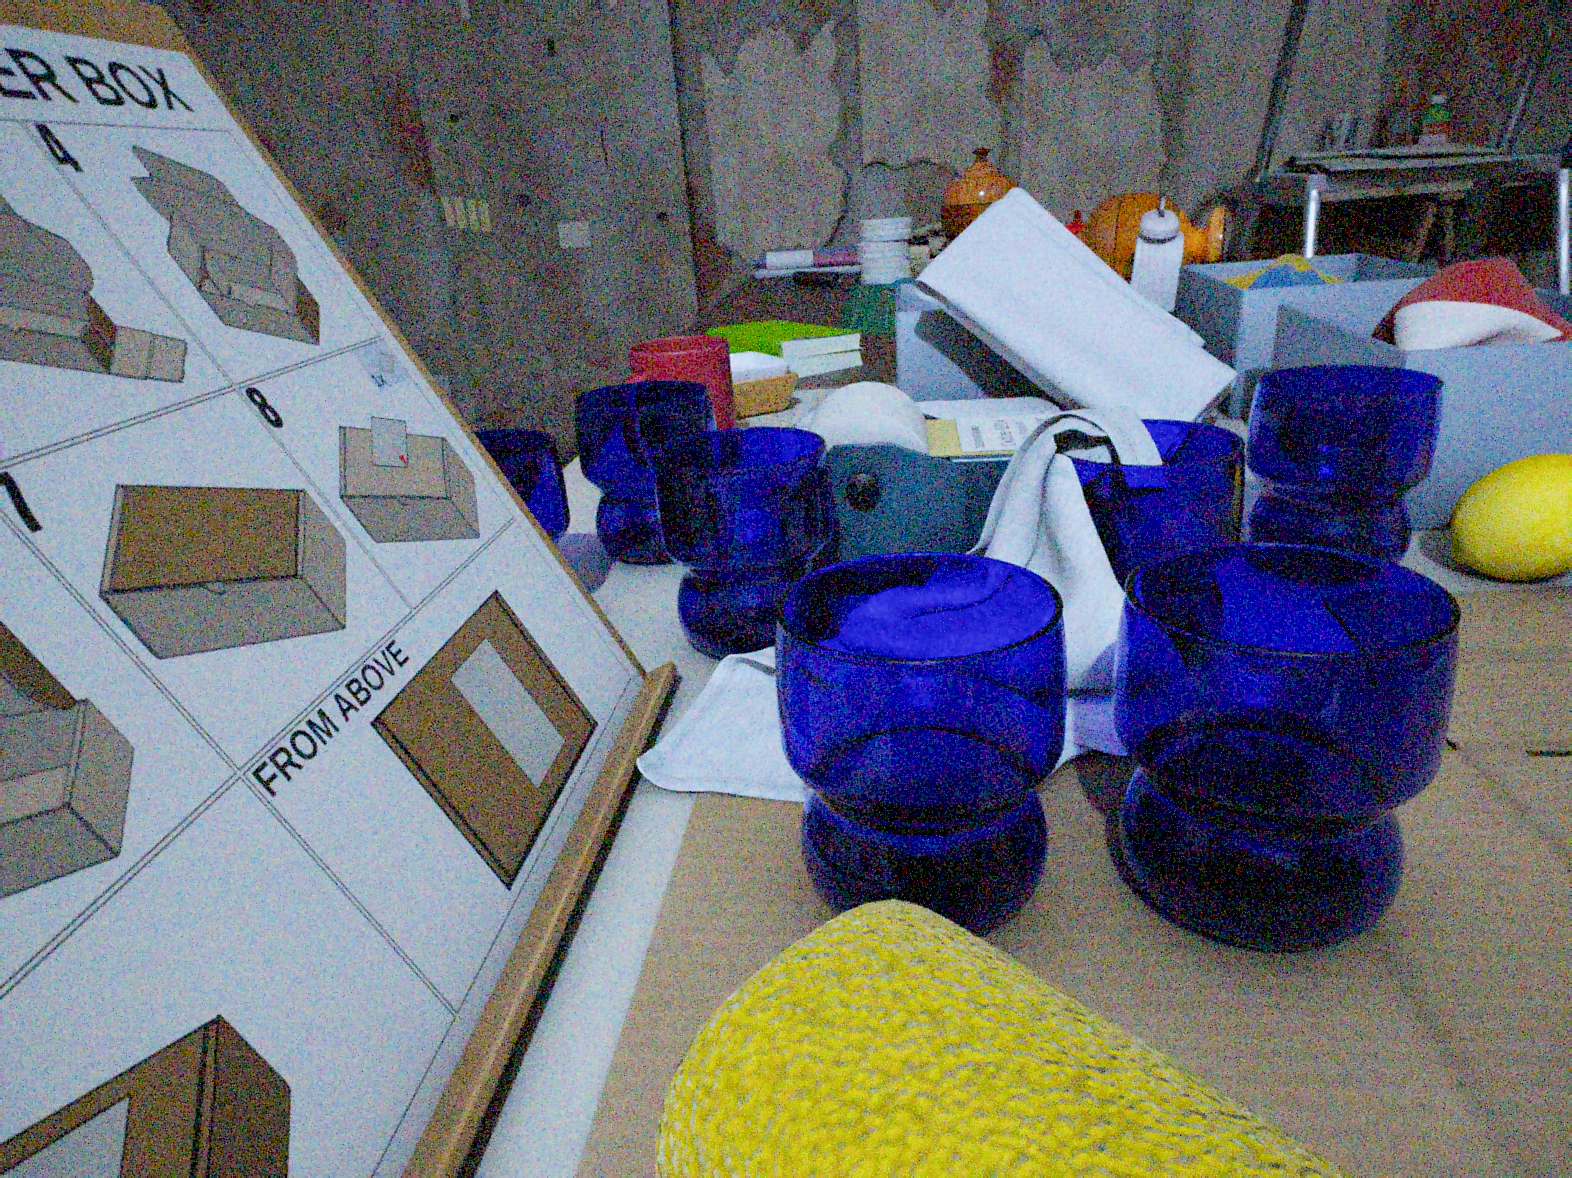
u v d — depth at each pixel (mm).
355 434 374
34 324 274
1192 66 3278
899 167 3459
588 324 3710
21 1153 187
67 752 227
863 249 1989
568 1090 279
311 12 3463
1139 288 1273
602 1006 306
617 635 481
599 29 3348
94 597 250
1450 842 345
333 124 3589
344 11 3452
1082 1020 185
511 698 381
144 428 289
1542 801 363
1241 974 297
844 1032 182
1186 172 3392
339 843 279
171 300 324
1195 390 774
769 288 2085
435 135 3519
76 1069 200
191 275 338
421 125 3562
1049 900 331
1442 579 547
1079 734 407
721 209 3567
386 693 323
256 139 412
